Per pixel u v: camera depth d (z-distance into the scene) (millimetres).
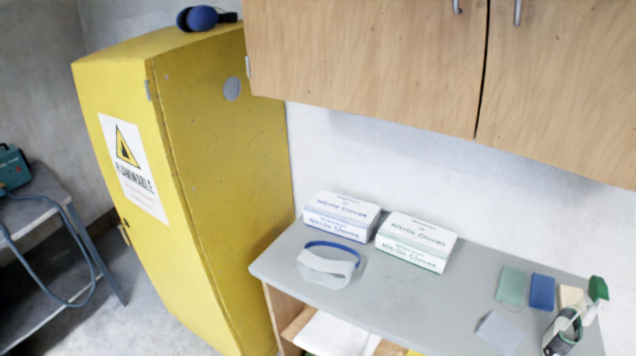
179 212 888
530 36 392
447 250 867
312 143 1153
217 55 821
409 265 920
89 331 1633
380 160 1033
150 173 881
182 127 795
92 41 1752
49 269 1645
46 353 1470
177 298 1404
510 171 804
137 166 918
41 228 1876
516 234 874
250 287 1244
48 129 1787
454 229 998
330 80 639
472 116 516
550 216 780
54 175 1911
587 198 686
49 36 1599
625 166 383
